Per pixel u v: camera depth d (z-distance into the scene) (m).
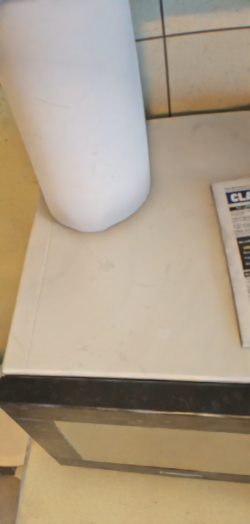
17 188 0.715
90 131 0.318
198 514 0.549
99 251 0.413
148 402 0.348
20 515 0.627
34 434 0.476
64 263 0.421
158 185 0.419
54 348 0.391
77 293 0.404
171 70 0.472
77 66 0.271
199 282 0.368
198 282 0.368
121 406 0.354
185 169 0.415
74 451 0.520
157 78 0.486
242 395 0.325
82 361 0.378
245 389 0.326
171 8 0.404
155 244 0.395
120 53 0.277
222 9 0.392
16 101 0.315
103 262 0.407
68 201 0.393
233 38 0.418
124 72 0.290
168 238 0.393
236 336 0.340
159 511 0.567
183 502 0.560
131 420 0.371
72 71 0.274
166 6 0.403
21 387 0.391
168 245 0.391
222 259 0.368
